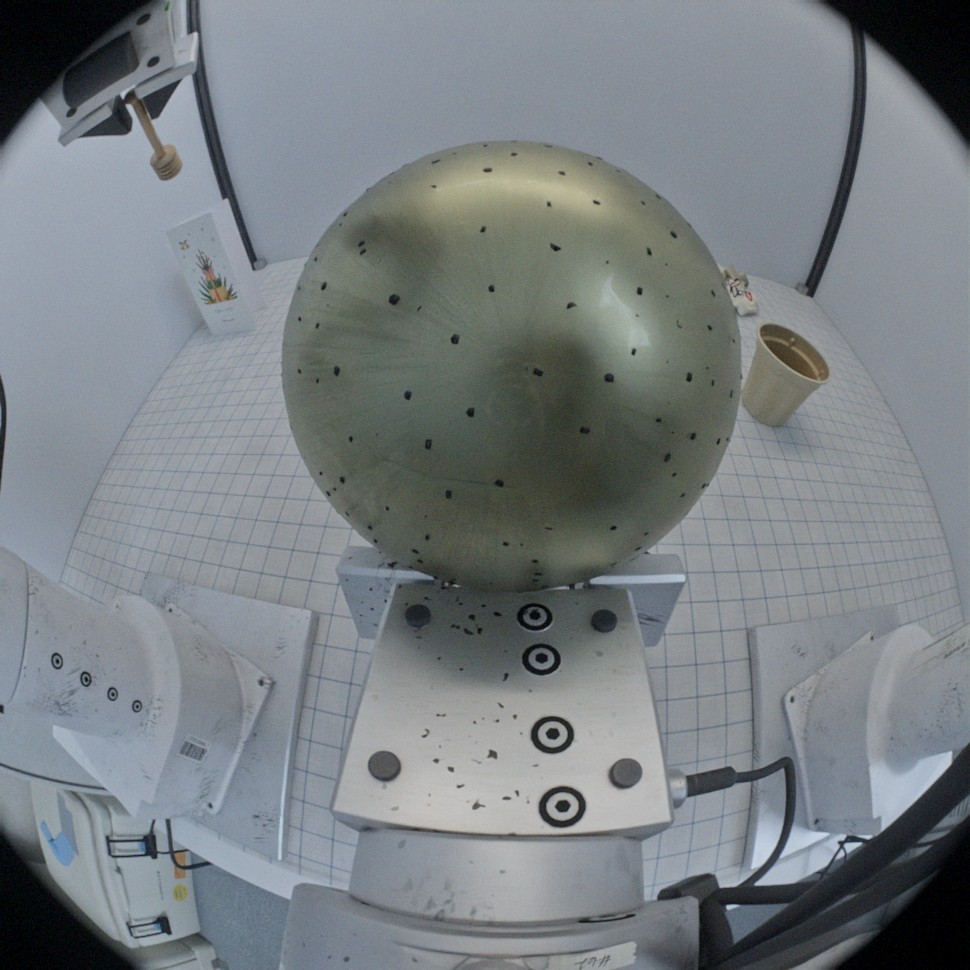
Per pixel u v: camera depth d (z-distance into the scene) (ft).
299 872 0.528
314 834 0.594
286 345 0.224
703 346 0.178
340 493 0.237
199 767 0.524
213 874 1.825
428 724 0.223
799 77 0.642
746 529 0.968
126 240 1.019
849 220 1.196
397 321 0.167
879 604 0.782
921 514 0.926
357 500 0.226
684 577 0.341
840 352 1.467
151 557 0.976
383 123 1.376
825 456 1.097
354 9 0.728
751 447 1.124
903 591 0.784
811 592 0.845
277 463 1.153
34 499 0.789
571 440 0.174
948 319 0.696
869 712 0.417
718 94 0.983
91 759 0.386
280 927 1.594
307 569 0.959
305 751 0.709
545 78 1.138
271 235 1.904
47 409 0.828
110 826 1.127
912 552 0.851
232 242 1.373
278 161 1.488
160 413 1.350
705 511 1.007
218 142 1.266
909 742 0.300
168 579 0.894
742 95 0.931
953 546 0.788
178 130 0.969
